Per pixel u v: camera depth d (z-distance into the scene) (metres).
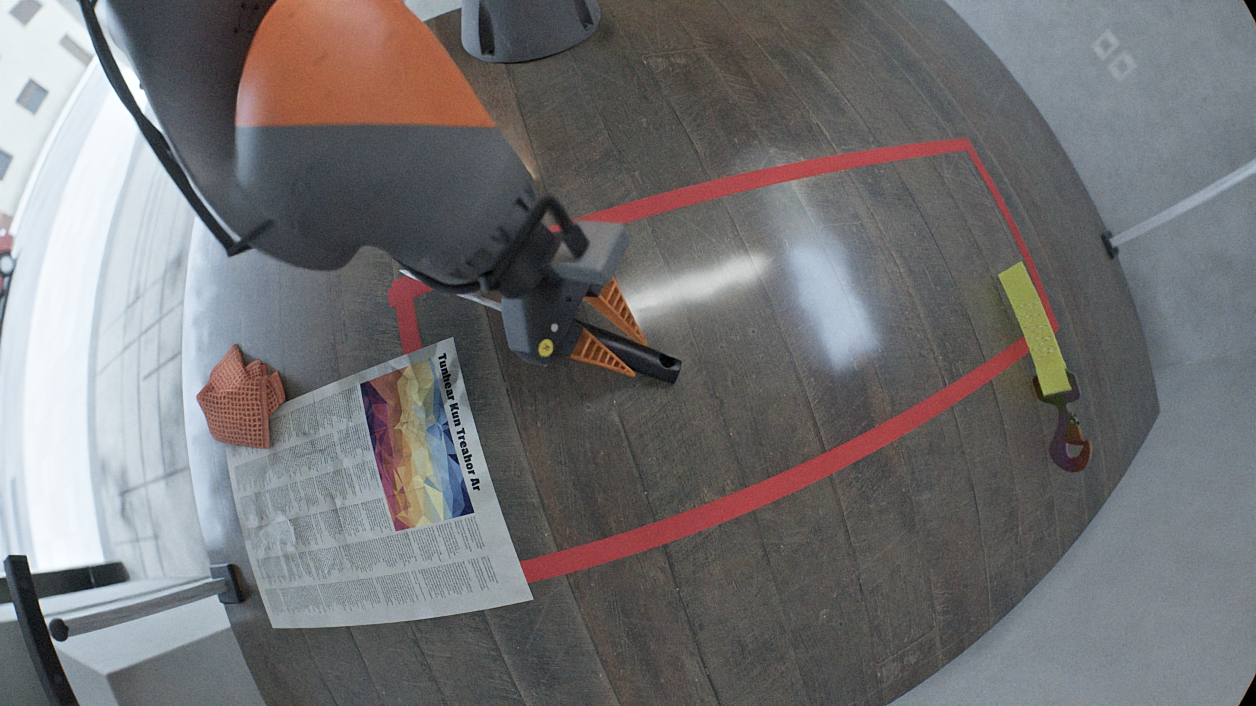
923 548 0.354
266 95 0.111
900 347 0.405
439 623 0.349
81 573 0.853
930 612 0.335
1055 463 0.354
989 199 0.451
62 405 1.201
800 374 0.401
